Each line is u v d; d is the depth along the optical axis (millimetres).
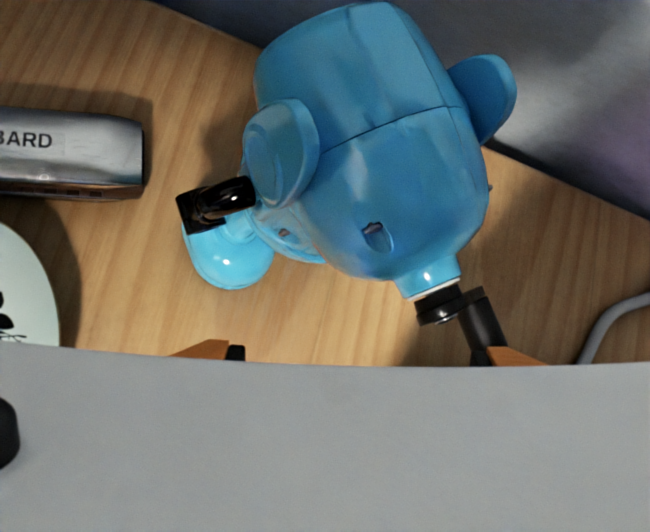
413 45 197
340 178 186
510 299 312
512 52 315
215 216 213
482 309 234
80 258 252
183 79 295
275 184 190
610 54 300
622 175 374
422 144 185
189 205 221
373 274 194
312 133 175
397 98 187
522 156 381
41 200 255
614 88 318
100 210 262
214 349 88
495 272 314
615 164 367
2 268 212
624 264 344
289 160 182
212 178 283
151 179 274
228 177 286
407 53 194
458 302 194
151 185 273
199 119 291
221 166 287
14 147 237
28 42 276
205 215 214
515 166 341
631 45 292
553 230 335
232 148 291
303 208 196
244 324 265
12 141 238
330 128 188
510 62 320
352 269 195
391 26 197
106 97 279
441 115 190
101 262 254
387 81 189
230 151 291
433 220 184
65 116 249
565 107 338
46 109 248
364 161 185
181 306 259
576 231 340
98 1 294
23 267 217
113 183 247
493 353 89
